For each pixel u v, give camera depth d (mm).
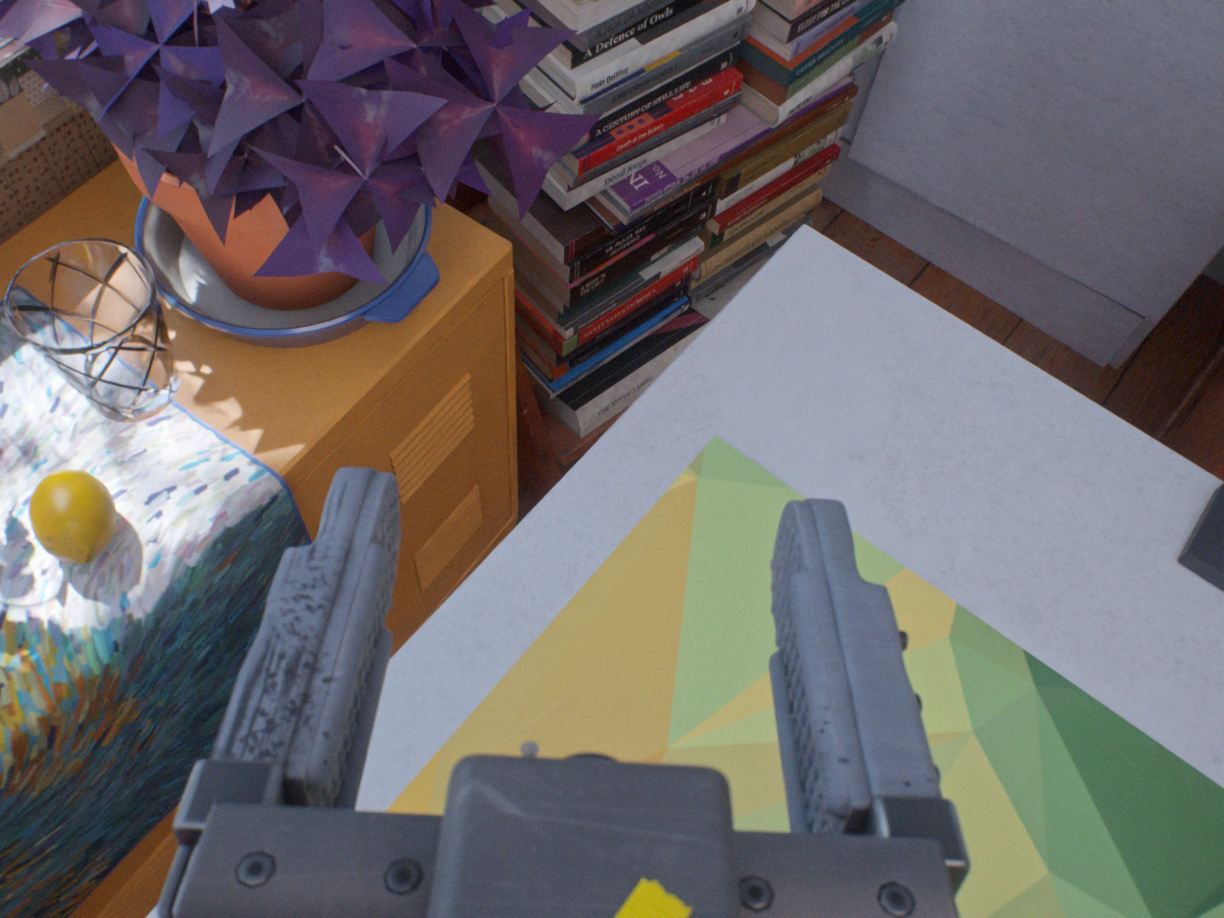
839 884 132
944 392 631
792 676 195
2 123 718
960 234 1579
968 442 615
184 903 123
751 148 1043
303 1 516
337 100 500
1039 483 605
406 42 521
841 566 191
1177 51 1180
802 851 135
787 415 614
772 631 546
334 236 556
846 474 597
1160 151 1275
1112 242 1404
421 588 1076
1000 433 620
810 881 132
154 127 562
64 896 751
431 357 803
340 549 183
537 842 109
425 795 492
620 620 542
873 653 175
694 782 116
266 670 162
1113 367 1581
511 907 104
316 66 515
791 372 629
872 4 1020
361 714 184
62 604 645
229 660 750
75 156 790
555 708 517
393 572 214
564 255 990
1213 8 1126
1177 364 1594
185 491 689
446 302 783
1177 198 1305
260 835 130
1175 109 1227
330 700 160
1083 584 575
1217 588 580
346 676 164
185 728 760
